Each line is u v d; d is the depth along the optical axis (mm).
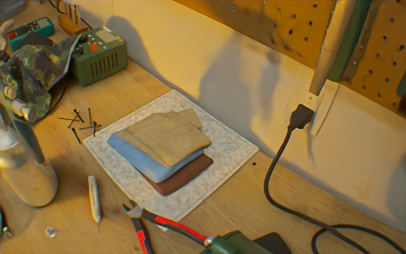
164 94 629
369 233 389
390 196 406
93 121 523
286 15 393
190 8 508
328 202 449
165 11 598
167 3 584
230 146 534
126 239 336
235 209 422
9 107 221
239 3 436
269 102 507
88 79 596
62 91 572
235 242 177
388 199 411
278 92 486
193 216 398
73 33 741
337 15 290
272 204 422
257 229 394
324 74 322
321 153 473
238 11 443
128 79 656
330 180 482
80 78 583
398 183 389
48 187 334
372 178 421
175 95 632
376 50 328
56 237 294
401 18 292
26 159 283
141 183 427
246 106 547
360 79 356
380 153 397
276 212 425
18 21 801
